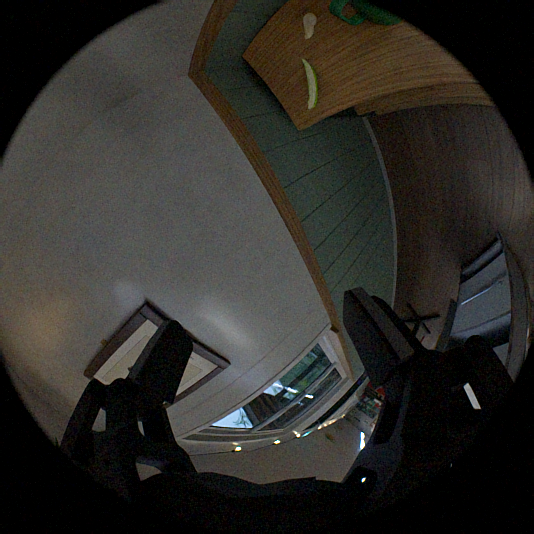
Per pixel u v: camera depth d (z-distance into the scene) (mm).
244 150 321
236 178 335
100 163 170
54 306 142
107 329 240
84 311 202
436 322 902
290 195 410
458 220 437
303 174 417
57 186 113
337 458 1207
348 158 507
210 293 364
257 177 358
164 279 304
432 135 309
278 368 566
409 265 992
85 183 162
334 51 83
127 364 260
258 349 482
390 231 865
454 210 438
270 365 535
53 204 117
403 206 776
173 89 188
